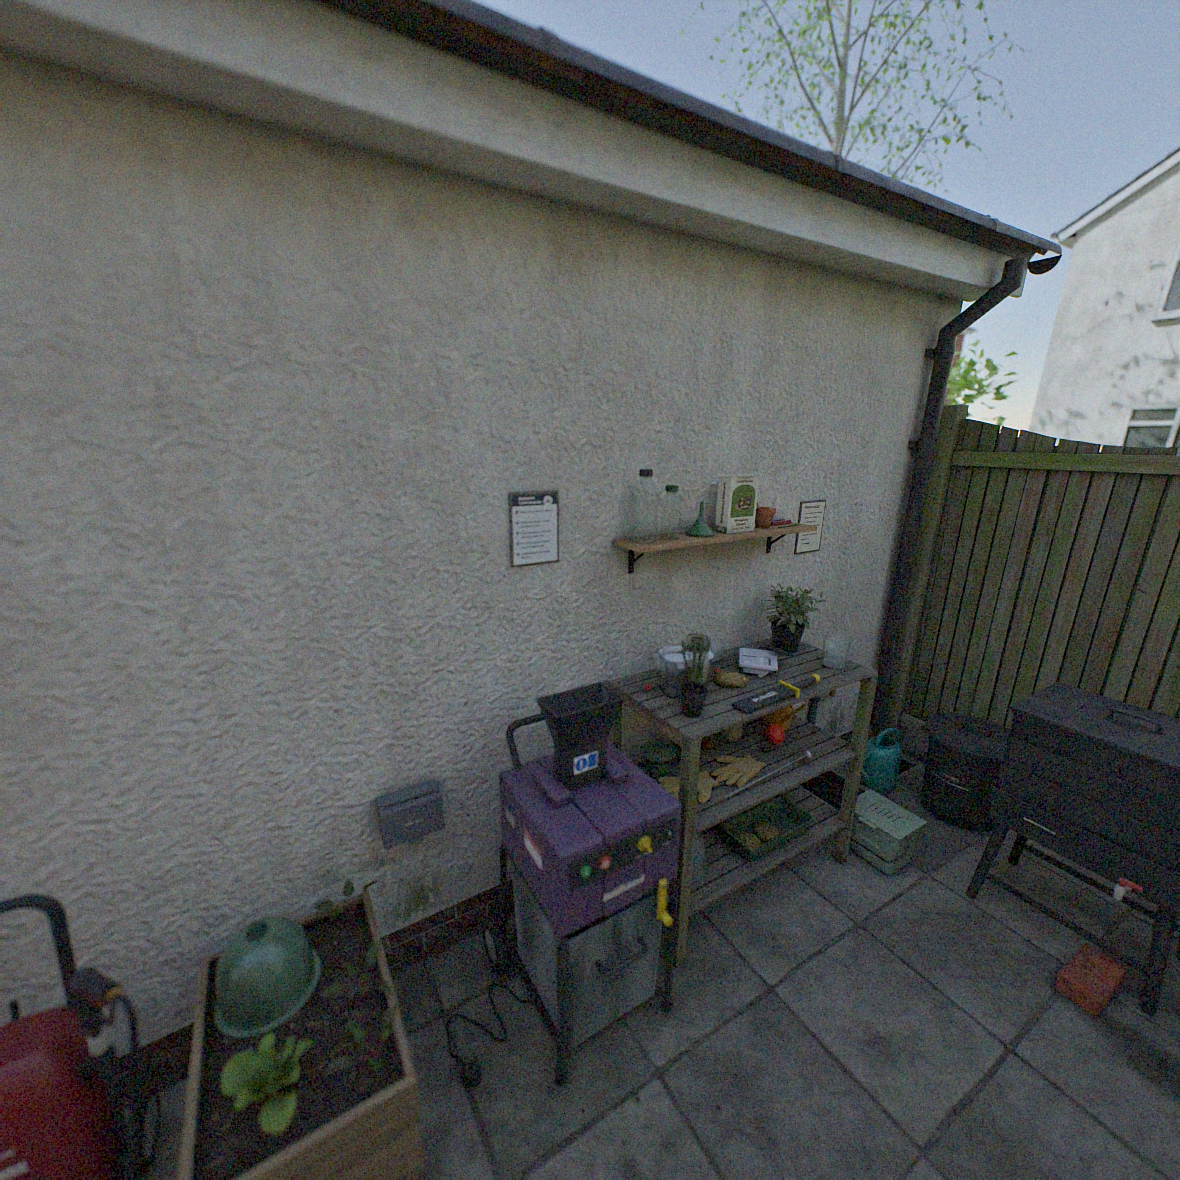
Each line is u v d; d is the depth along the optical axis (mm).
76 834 1249
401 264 1300
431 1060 1540
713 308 1800
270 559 1309
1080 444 2228
